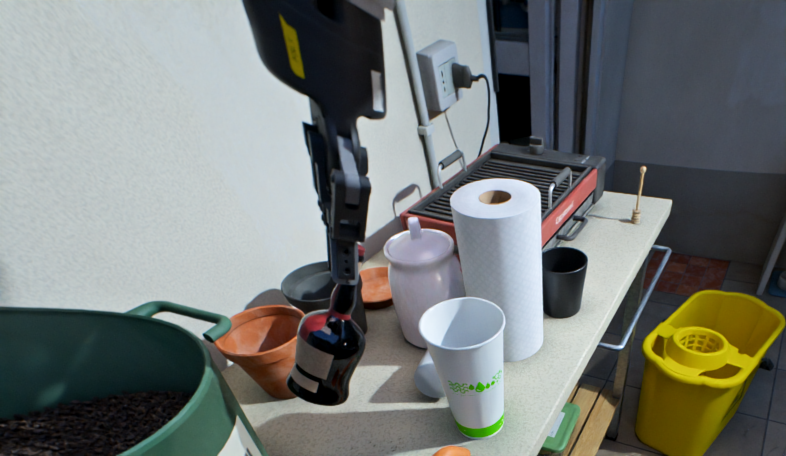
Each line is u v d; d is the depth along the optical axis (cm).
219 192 72.0
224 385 49.4
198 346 49.4
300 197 83.2
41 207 60.0
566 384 73.1
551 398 71.2
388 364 77.5
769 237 244.4
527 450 64.5
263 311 71.3
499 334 53.3
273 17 31.5
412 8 98.1
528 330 73.7
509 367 76.2
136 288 66.4
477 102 122.9
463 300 58.0
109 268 64.1
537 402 70.7
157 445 41.0
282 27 31.6
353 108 33.8
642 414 166.1
